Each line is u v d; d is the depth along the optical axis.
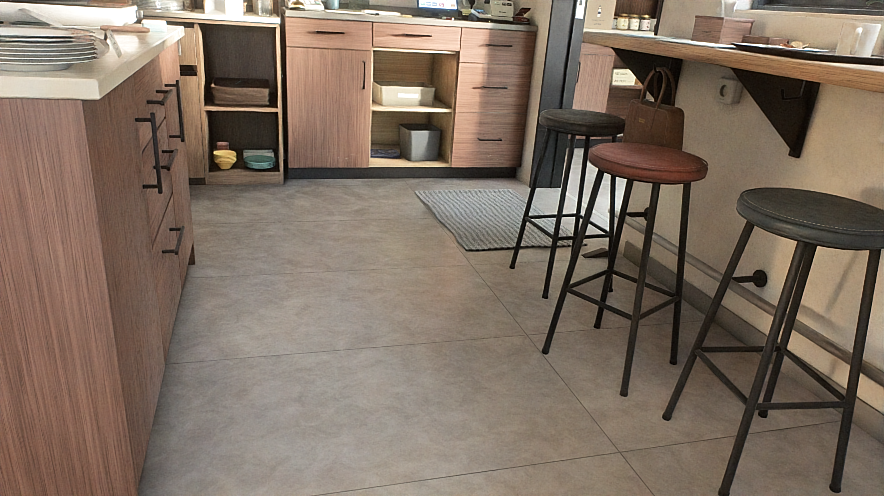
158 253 1.588
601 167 1.716
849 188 1.766
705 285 2.355
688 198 1.806
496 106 3.757
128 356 1.187
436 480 1.452
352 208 3.242
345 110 3.529
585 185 3.983
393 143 4.226
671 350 1.996
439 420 1.659
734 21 2.005
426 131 3.772
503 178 4.005
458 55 3.603
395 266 2.585
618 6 5.071
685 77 2.418
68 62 0.960
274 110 3.380
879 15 1.788
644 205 2.707
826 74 1.387
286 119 3.583
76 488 1.177
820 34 1.837
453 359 1.946
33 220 0.984
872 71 1.286
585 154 2.501
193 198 3.218
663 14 2.532
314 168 3.674
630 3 5.089
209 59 3.721
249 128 3.927
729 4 2.040
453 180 3.880
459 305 2.294
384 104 3.669
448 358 1.949
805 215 1.298
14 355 1.054
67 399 1.107
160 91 1.654
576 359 1.996
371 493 1.400
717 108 2.257
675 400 1.697
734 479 1.524
